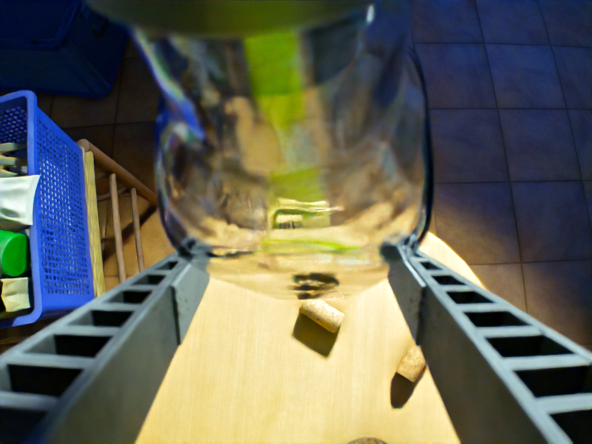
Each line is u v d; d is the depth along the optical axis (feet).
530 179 4.072
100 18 4.085
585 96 4.250
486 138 4.189
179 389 1.389
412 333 0.340
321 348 1.399
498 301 0.275
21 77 4.280
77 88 4.403
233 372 1.394
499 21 4.498
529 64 4.361
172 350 0.318
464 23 4.506
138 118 4.419
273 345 1.408
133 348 0.241
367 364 1.380
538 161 4.110
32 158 2.003
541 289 3.829
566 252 3.893
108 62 4.406
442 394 0.271
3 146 2.231
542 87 4.292
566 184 4.044
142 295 0.303
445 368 0.267
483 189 4.072
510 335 0.231
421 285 0.317
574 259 3.877
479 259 3.924
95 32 3.997
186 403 1.378
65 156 2.442
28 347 0.216
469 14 4.531
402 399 1.349
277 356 1.399
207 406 1.373
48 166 2.215
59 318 2.475
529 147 4.147
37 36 3.512
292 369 1.388
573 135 4.158
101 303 0.276
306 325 1.418
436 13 4.549
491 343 0.232
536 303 3.803
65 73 4.082
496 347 0.233
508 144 4.164
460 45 4.443
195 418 1.365
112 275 4.058
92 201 2.660
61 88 4.450
